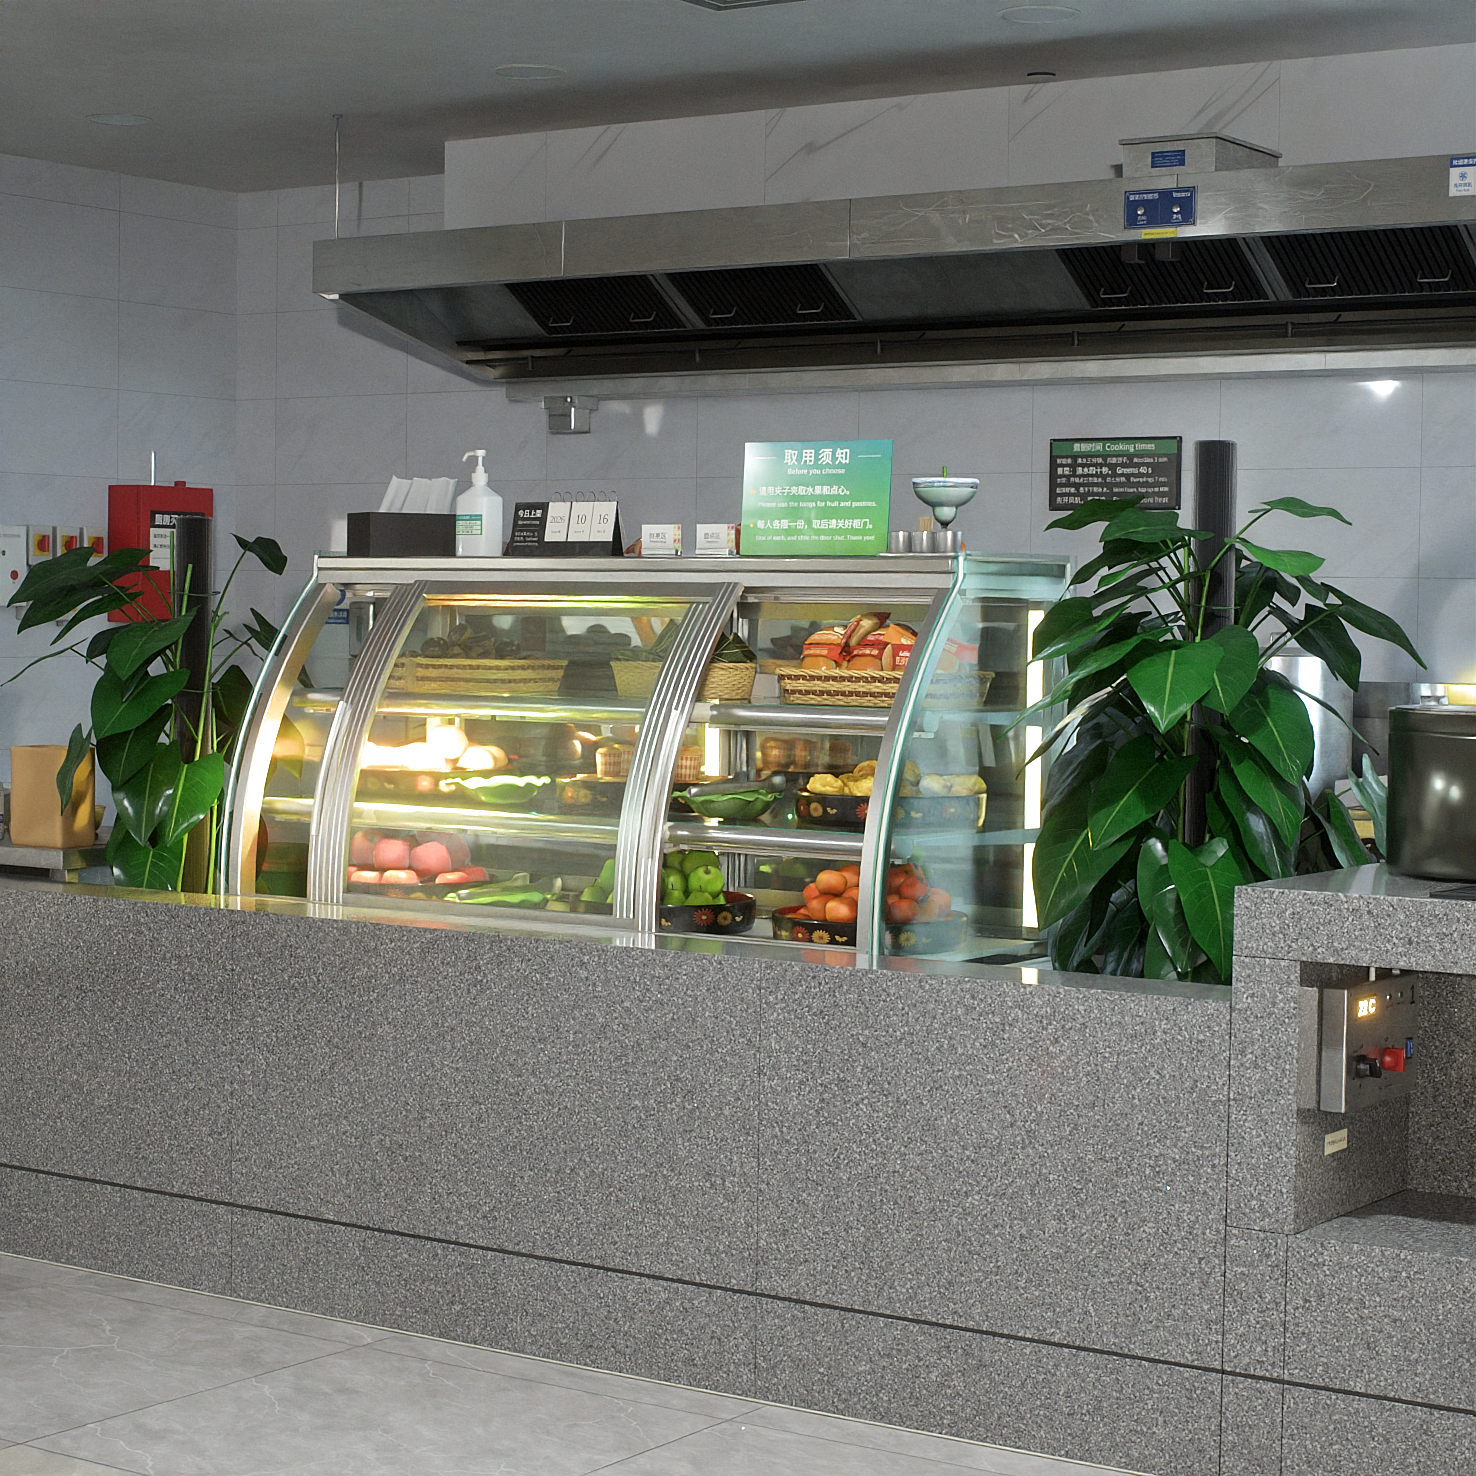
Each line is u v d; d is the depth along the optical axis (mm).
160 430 10275
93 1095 5882
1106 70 7918
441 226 10023
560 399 9583
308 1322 5517
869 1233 4873
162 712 6143
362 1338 5403
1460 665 8067
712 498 9434
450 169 9294
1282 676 5264
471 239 8486
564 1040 5215
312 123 8978
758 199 8651
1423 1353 4341
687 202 8792
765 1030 4977
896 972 4830
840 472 5529
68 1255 5936
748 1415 4925
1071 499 8702
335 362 10306
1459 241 7350
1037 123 8131
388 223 10154
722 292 8644
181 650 6246
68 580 6056
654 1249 5119
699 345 9019
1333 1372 4421
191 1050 5726
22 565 9652
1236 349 8031
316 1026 5542
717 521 9426
